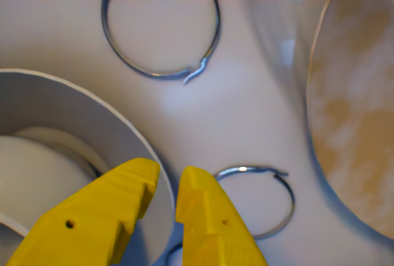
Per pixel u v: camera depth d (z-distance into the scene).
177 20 0.135
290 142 0.155
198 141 0.160
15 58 0.151
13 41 0.147
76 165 0.136
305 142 0.154
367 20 0.114
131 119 0.159
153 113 0.156
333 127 0.132
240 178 0.168
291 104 0.146
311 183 0.164
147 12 0.135
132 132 0.142
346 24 0.114
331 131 0.133
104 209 0.051
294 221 0.177
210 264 0.055
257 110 0.150
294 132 0.153
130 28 0.139
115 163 0.161
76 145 0.164
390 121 0.135
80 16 0.139
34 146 0.129
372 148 0.138
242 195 0.172
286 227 0.179
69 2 0.136
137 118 0.158
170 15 0.135
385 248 0.179
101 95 0.155
